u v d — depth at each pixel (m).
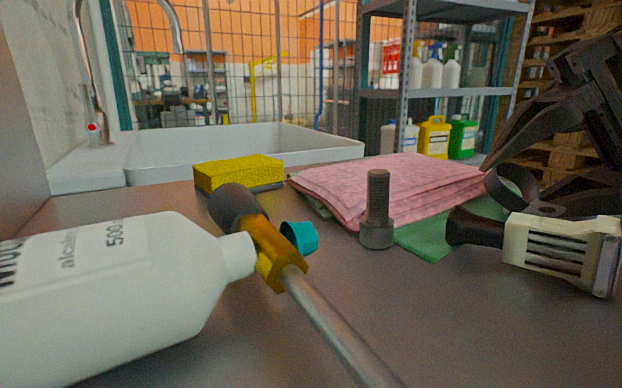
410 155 0.468
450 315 0.184
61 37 0.744
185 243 0.147
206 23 1.350
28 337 0.114
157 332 0.136
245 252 0.174
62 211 0.349
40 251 0.128
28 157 0.346
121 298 0.127
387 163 0.424
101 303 0.124
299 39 8.268
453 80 1.717
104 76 1.075
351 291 0.207
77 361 0.123
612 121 0.235
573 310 0.188
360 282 0.216
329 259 0.246
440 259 0.244
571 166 2.076
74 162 0.541
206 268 0.152
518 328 0.174
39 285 0.119
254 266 0.177
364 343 0.118
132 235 0.142
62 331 0.118
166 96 2.346
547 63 0.258
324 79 7.374
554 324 0.177
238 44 7.644
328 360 0.154
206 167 0.388
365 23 1.749
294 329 0.175
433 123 1.812
